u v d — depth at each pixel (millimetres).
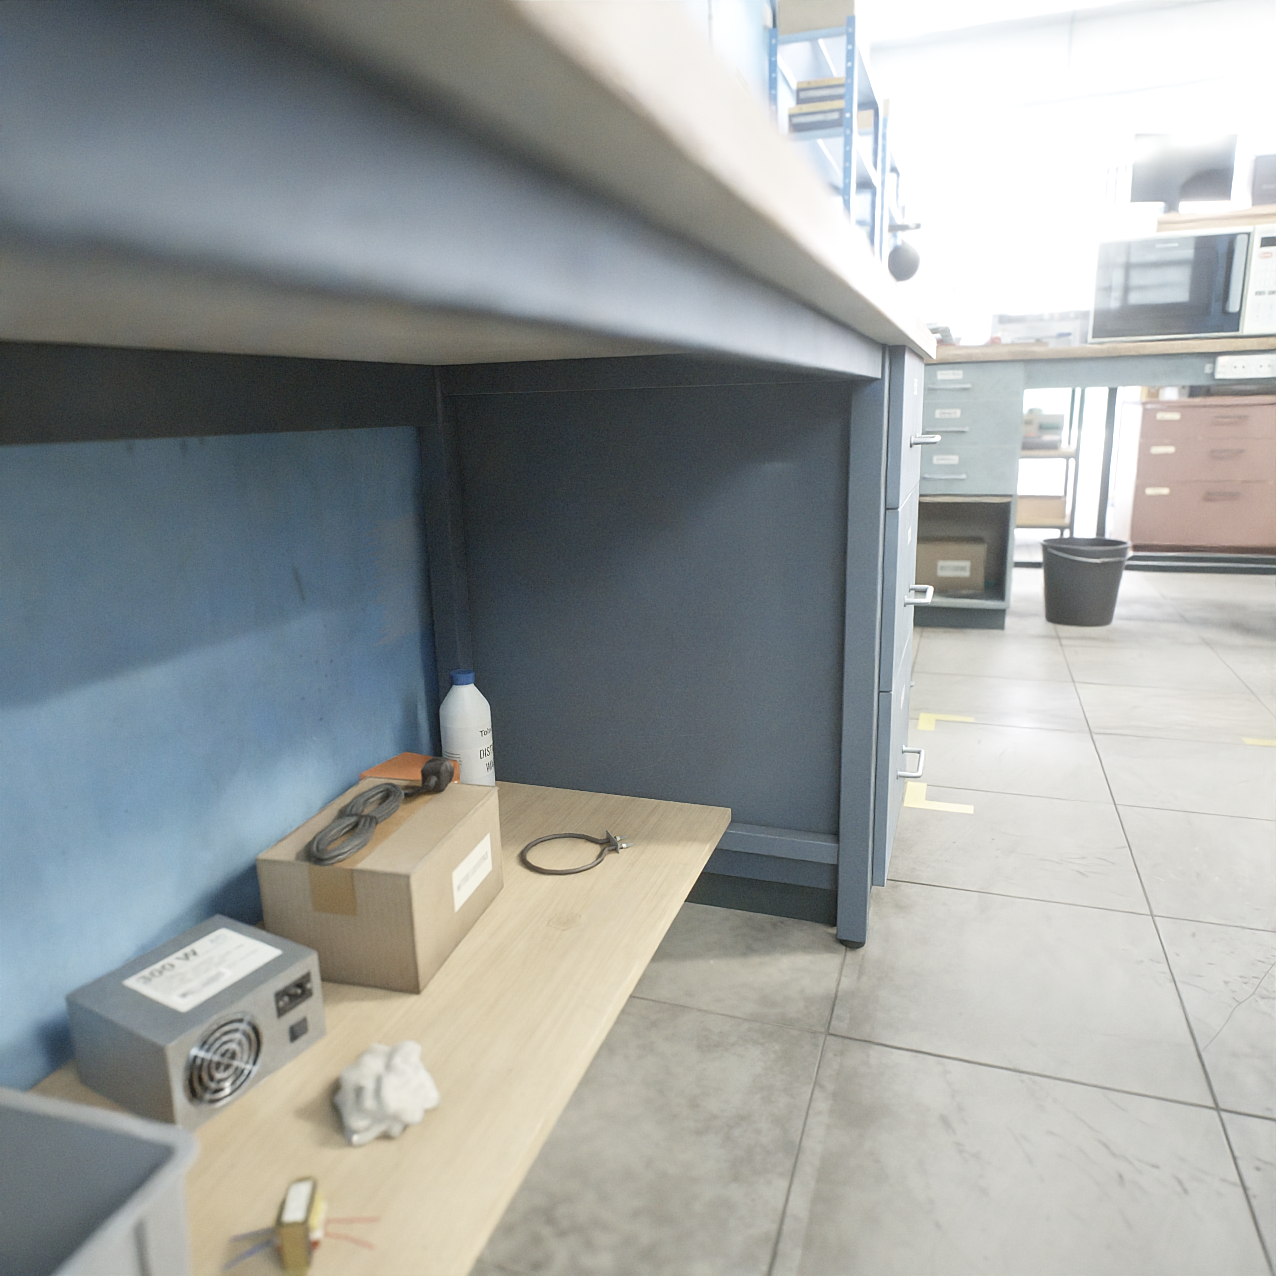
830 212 436
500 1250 841
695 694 1326
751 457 1223
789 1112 995
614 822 1304
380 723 1332
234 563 1050
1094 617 3018
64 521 850
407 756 1265
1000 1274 804
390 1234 659
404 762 1243
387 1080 759
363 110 171
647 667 1341
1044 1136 953
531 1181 915
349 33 163
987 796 1767
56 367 764
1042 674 2530
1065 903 1390
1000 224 7326
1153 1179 897
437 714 1476
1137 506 4111
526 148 232
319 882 925
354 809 1020
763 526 1238
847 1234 847
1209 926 1318
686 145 232
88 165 119
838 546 1212
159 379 861
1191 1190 884
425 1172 712
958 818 1678
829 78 3409
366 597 1285
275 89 150
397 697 1369
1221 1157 921
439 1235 657
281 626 1128
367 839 961
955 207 6424
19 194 111
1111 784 1805
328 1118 770
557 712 1408
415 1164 720
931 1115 986
